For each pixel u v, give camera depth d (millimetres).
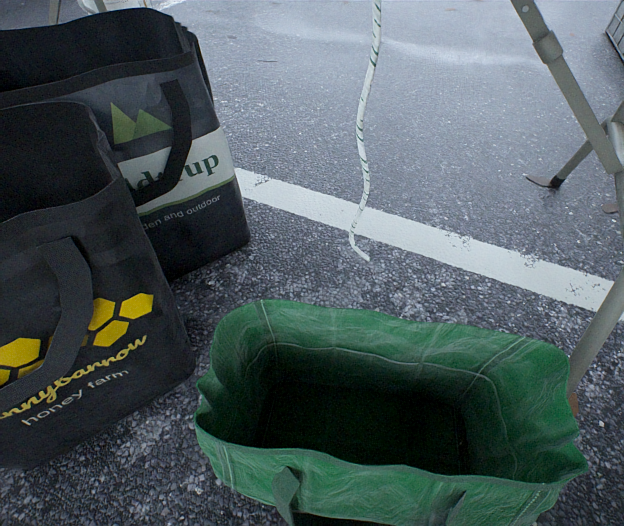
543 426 371
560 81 513
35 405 405
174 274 709
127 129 491
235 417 436
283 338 496
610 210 896
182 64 502
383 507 351
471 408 529
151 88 486
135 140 503
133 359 458
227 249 761
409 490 326
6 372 355
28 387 363
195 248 701
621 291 442
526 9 472
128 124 490
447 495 325
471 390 513
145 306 414
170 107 507
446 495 325
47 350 367
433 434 533
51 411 432
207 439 335
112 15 535
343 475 326
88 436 515
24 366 358
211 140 573
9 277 313
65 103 379
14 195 409
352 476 330
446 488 320
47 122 384
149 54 600
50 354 360
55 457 501
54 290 340
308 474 333
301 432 531
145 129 506
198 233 672
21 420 412
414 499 331
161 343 478
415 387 550
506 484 312
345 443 522
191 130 544
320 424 539
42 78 528
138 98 484
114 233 353
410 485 324
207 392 366
